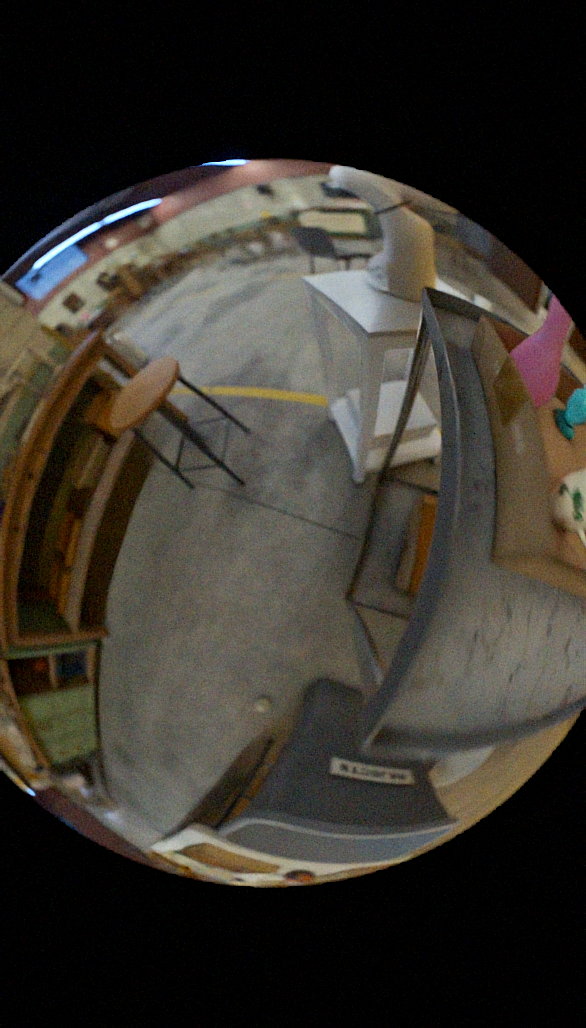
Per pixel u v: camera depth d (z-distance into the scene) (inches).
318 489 38.89
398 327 9.45
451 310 5.07
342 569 35.00
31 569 38.72
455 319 5.05
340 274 12.65
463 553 4.14
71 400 24.60
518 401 2.52
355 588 27.64
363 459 28.10
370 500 35.76
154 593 45.19
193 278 109.81
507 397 2.99
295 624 35.34
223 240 63.12
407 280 7.97
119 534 52.66
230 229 96.03
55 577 42.27
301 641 34.40
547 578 2.45
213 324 64.38
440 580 3.41
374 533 28.30
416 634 3.57
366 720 3.57
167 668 40.64
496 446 3.97
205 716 35.74
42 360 23.57
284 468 41.65
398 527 27.41
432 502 21.42
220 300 71.32
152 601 44.99
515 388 2.50
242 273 79.59
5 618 18.63
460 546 4.20
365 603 26.81
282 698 32.79
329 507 37.69
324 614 34.32
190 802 28.53
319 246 29.02
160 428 56.01
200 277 103.71
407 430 26.65
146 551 48.15
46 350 22.89
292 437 42.53
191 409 53.55
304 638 34.38
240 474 44.25
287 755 13.57
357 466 30.54
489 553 3.86
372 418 19.48
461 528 4.27
